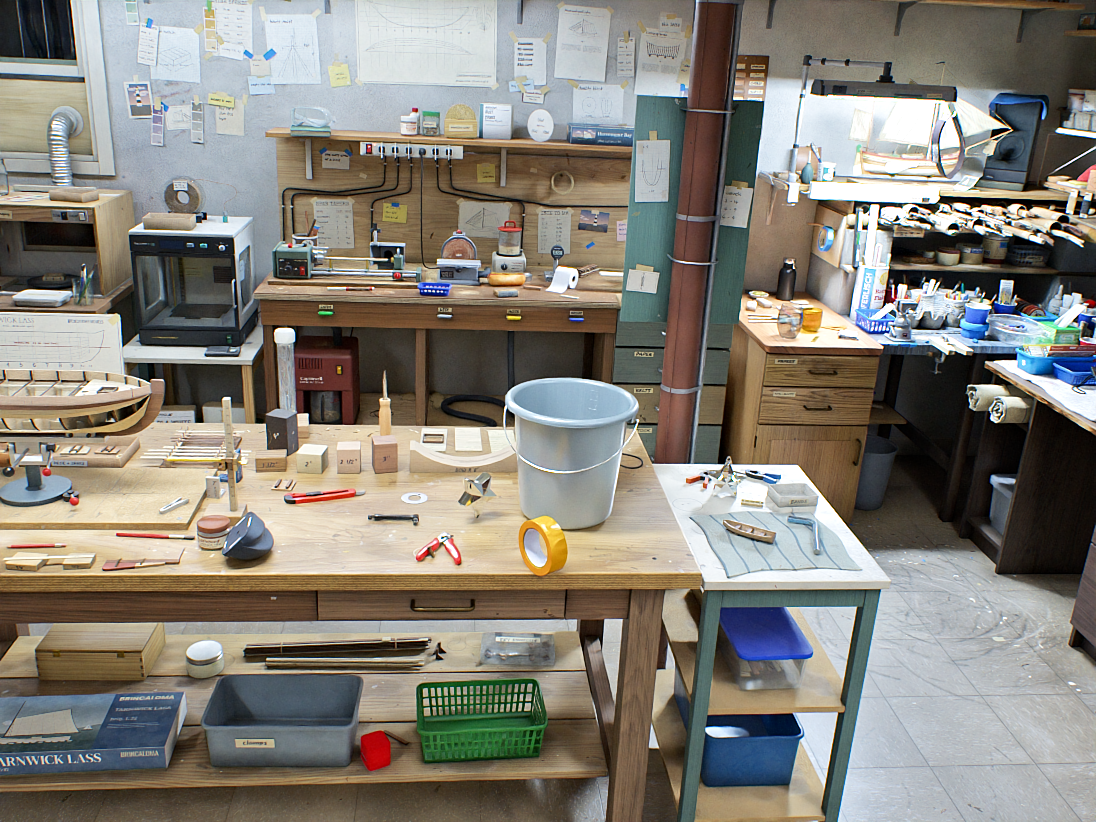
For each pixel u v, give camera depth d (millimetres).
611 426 2054
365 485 2300
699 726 2138
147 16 3853
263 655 2628
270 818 2383
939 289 4154
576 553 2041
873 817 2488
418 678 2572
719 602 2033
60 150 3890
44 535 2000
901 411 4748
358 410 4164
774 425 3735
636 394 3916
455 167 4133
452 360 4453
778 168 4287
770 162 4275
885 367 4661
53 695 2434
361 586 1930
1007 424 3829
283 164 4065
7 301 3645
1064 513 3656
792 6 4060
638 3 4002
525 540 1968
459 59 4011
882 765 2674
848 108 4225
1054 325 3850
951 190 4018
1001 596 3568
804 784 2355
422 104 4060
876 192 3952
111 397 2025
